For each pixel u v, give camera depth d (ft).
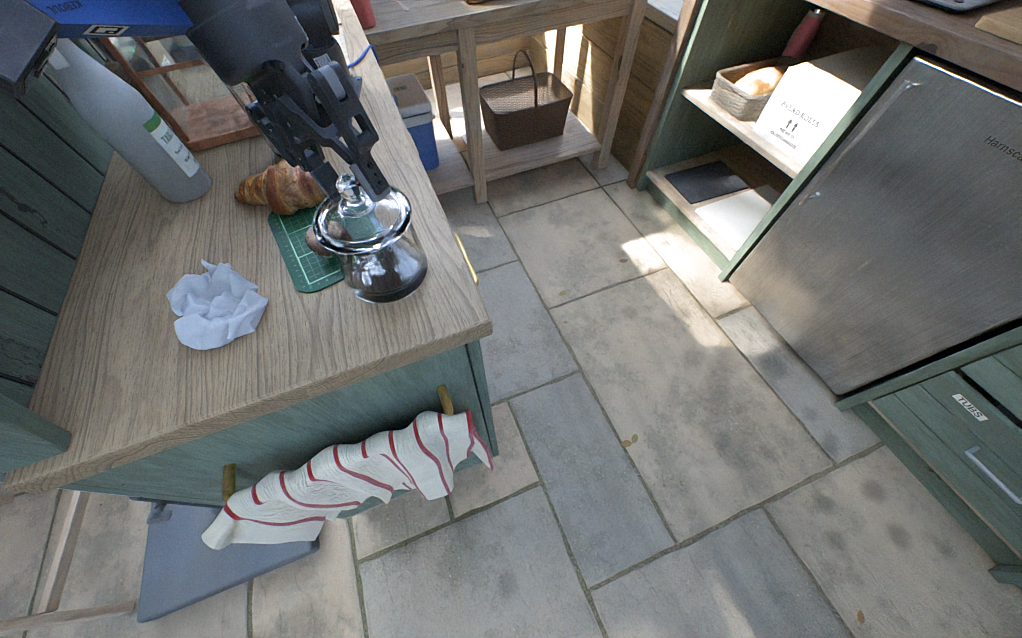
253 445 1.498
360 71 2.344
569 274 5.144
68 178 1.633
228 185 1.761
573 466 3.782
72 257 1.516
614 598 3.193
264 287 1.412
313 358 1.237
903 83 2.571
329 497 1.748
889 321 3.243
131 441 1.108
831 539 3.369
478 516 3.569
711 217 5.023
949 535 3.354
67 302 1.407
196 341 1.247
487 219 5.802
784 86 3.650
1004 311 2.568
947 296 2.825
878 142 2.912
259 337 1.290
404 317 1.314
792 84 3.577
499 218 5.805
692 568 3.288
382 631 3.128
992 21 2.286
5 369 1.163
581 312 4.798
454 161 5.870
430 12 3.841
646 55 5.110
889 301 3.194
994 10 2.488
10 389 1.158
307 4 1.749
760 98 3.961
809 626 3.049
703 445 3.849
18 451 1.011
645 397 4.147
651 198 5.931
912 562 3.255
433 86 6.158
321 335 1.285
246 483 1.796
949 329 2.878
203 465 1.479
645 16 4.908
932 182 2.697
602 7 4.331
